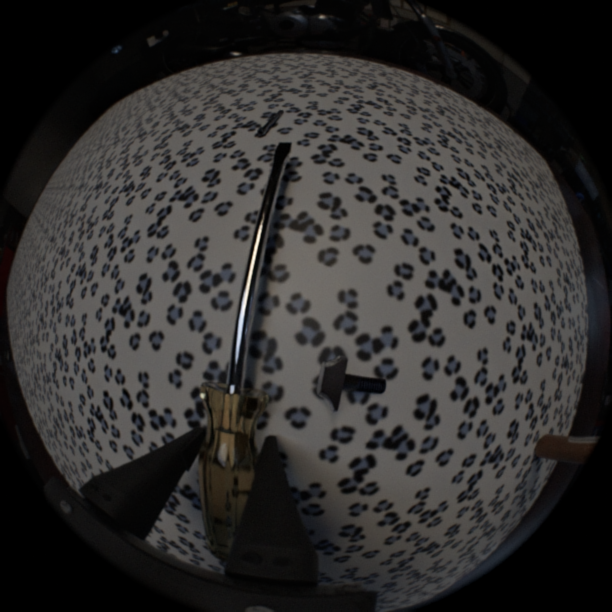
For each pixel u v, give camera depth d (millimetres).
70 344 125
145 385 116
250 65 234
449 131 161
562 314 109
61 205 186
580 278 114
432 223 132
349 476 100
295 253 130
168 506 93
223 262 131
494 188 141
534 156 169
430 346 115
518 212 134
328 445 106
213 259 132
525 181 147
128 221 147
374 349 116
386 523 88
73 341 126
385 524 88
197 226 139
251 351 119
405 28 218
